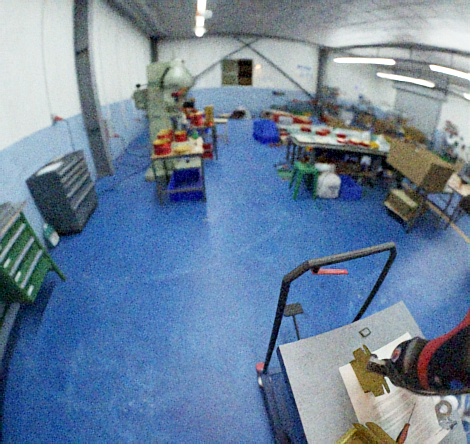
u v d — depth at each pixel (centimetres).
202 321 132.8
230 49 722.1
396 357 19.9
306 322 130.9
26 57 91.9
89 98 246.4
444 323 107.1
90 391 80.8
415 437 18.7
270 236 203.7
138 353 109.6
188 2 296.8
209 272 167.9
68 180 175.0
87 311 128.6
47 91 151.4
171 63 215.0
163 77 235.2
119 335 117.8
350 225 218.2
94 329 117.8
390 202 226.0
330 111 984.4
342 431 27.8
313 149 250.7
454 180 191.9
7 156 111.0
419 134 368.9
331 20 354.3
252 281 161.0
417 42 269.5
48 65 136.0
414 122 730.2
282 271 168.8
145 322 128.7
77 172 193.2
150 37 581.2
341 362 43.2
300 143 222.3
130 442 60.6
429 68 421.0
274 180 302.6
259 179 304.2
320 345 48.1
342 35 462.2
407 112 753.6
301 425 31.7
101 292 144.7
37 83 128.9
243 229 212.1
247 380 100.4
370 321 51.9
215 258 180.4
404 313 51.8
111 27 268.7
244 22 477.4
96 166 319.5
